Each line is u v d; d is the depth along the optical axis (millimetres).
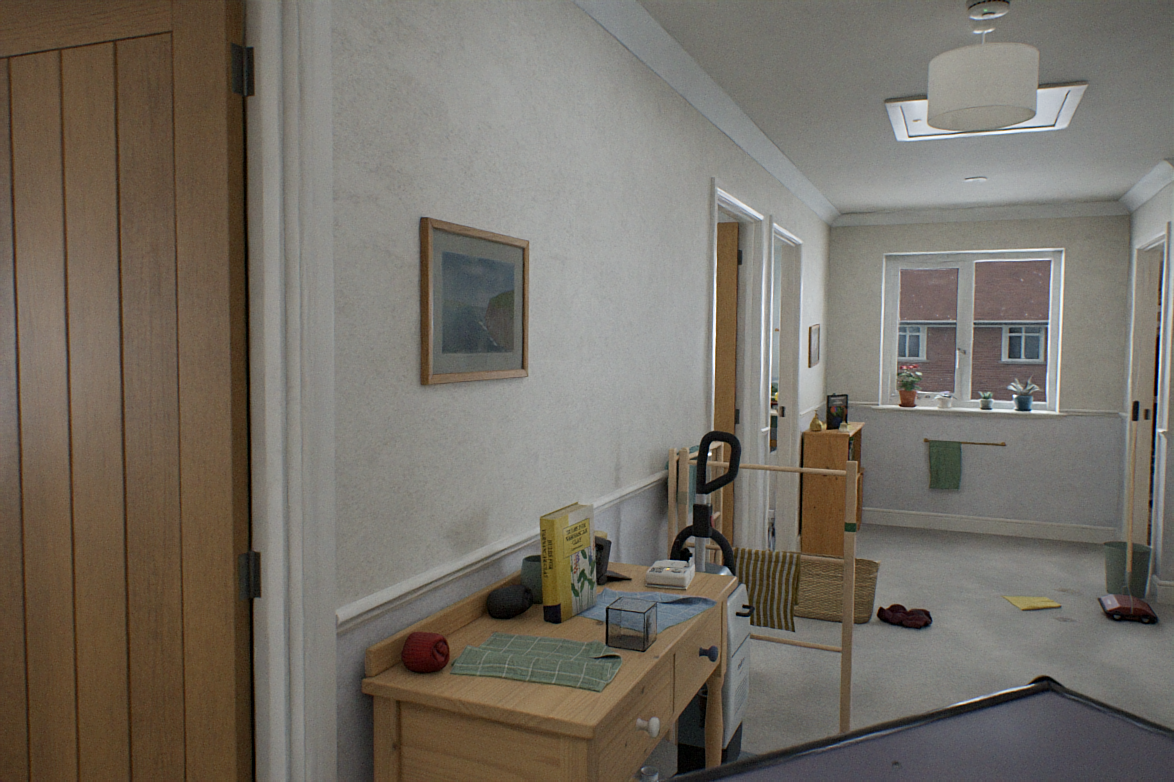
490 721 1443
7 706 1602
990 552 5761
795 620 4325
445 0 1717
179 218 1396
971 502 6359
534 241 2102
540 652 1635
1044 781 671
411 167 1629
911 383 6519
